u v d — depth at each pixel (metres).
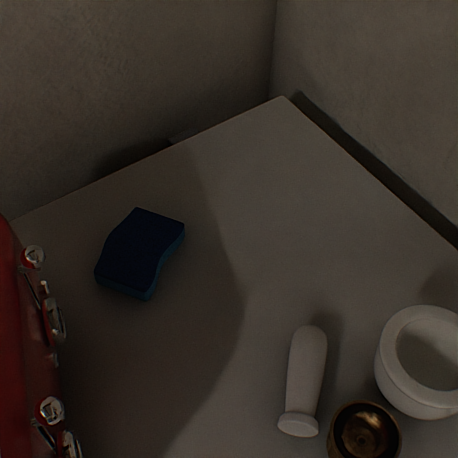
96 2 0.691
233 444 0.551
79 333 0.614
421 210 0.820
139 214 0.681
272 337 0.621
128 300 0.641
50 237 0.689
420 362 0.577
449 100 0.687
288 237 0.703
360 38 0.764
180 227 0.672
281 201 0.737
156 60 0.809
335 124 0.895
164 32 0.784
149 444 0.548
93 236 0.692
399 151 0.801
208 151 0.786
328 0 0.781
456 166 0.726
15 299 0.447
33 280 0.535
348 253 0.692
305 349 0.574
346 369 0.602
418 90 0.721
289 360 0.579
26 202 0.841
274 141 0.803
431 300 0.657
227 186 0.749
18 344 0.423
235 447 0.549
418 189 0.805
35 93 0.725
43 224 0.700
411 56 0.705
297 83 0.929
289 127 0.821
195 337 0.617
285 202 0.736
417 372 0.574
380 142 0.826
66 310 0.630
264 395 0.581
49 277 0.655
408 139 0.776
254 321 0.631
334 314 0.641
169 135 0.932
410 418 0.573
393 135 0.797
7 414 0.378
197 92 0.904
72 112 0.781
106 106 0.810
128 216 0.679
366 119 0.829
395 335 0.532
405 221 0.725
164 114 0.892
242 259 0.680
